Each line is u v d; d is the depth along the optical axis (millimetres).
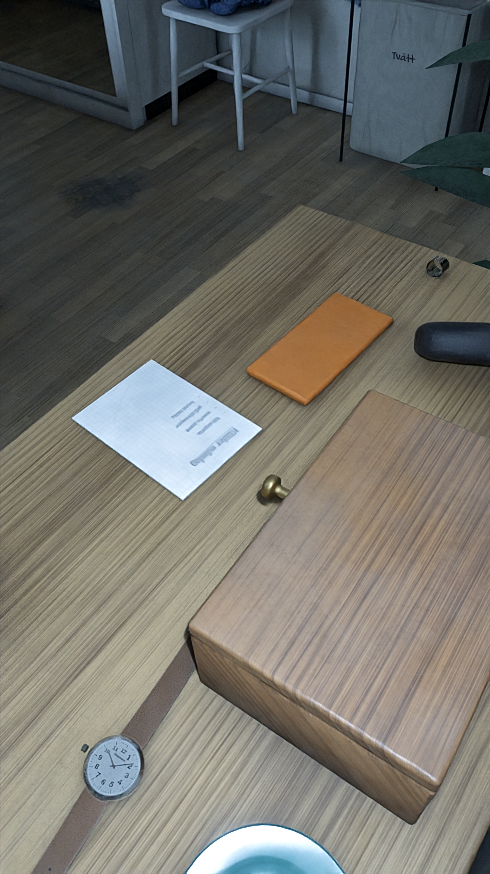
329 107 2966
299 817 431
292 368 678
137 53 2755
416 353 700
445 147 1052
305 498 477
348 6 2656
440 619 416
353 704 385
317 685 393
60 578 547
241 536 566
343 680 394
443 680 392
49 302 2179
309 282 783
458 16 2110
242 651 407
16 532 577
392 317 738
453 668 396
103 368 703
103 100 2950
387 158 2558
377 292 766
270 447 627
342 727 380
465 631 410
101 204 2546
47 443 640
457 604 422
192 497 594
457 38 2156
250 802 437
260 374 674
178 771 451
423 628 412
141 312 2129
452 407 650
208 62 2881
